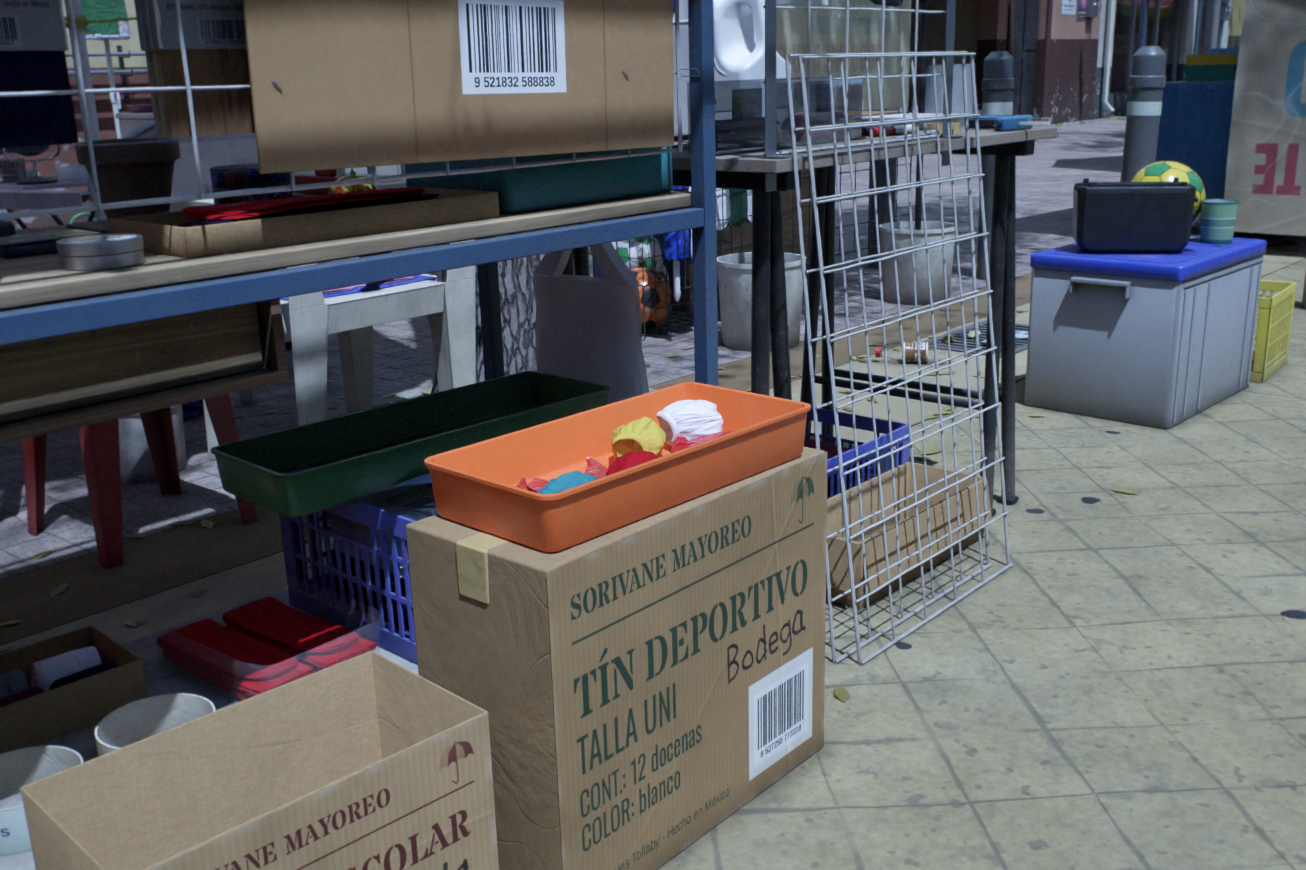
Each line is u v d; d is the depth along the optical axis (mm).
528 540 1275
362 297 2780
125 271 1156
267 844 1049
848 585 2103
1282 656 1915
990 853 1460
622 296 1907
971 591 2173
